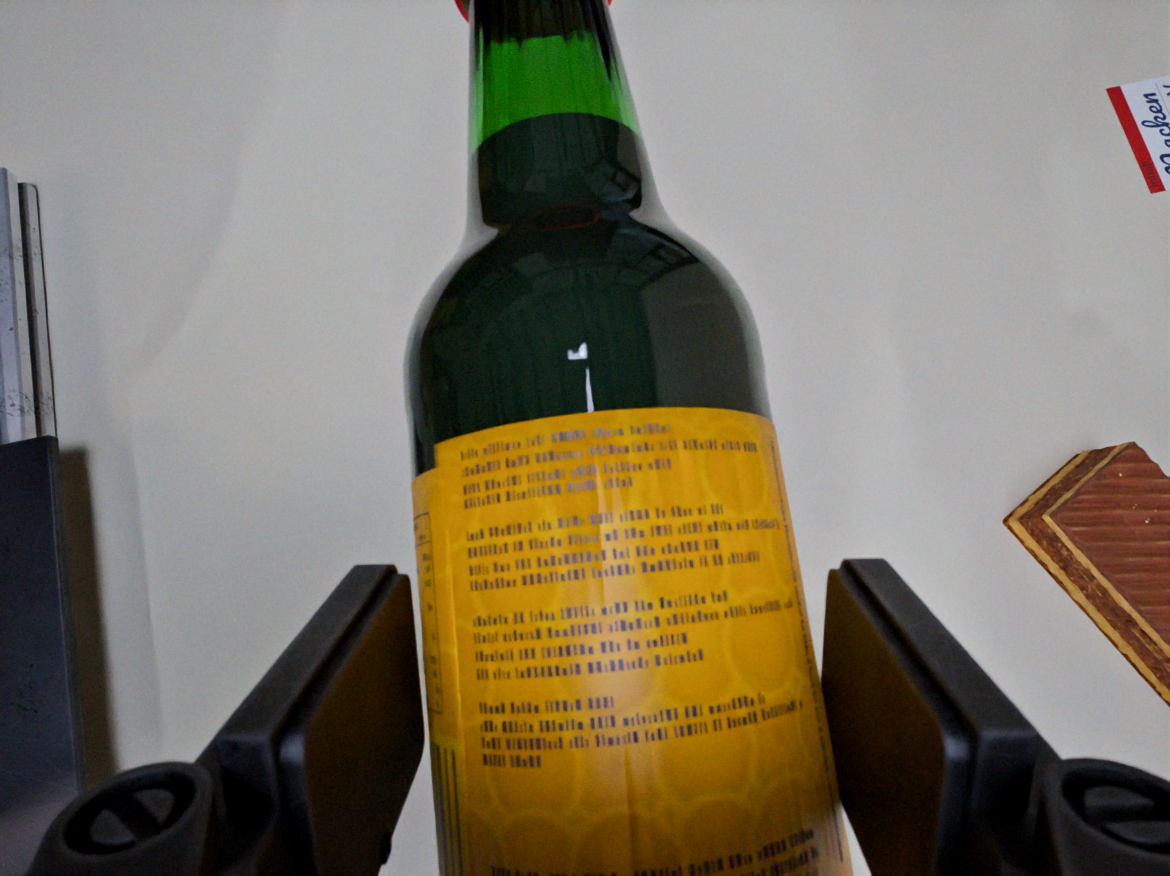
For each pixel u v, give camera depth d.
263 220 0.343
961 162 0.354
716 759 0.082
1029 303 0.340
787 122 0.357
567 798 0.081
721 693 0.084
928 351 0.334
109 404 0.324
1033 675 0.306
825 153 0.354
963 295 0.340
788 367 0.332
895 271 0.342
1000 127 0.358
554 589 0.085
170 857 0.054
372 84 0.359
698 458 0.090
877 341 0.335
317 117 0.355
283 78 0.359
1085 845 0.053
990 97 0.362
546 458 0.088
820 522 0.318
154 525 0.314
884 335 0.336
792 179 0.351
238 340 0.331
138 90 0.357
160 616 0.306
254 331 0.332
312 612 0.307
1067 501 0.287
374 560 0.312
